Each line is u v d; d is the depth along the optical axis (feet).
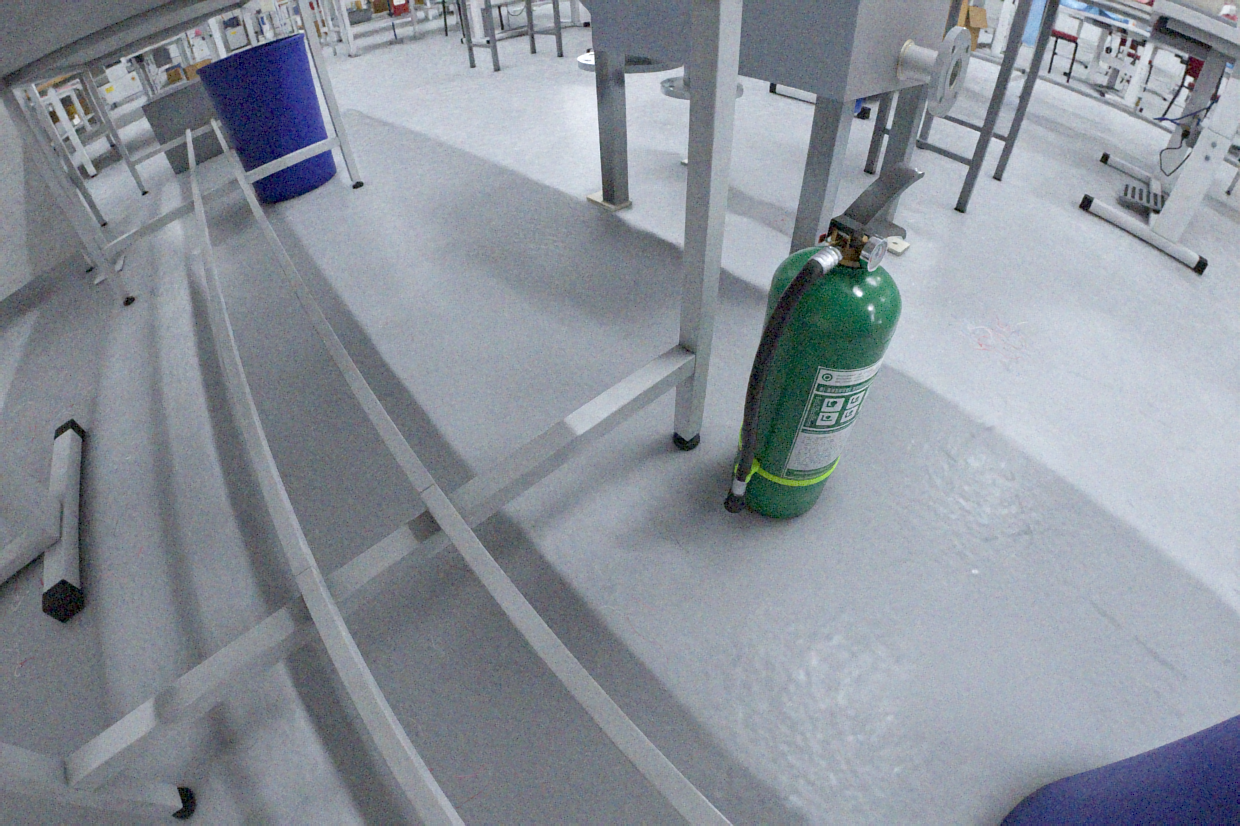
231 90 3.890
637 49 2.969
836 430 1.695
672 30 2.688
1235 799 0.463
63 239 3.900
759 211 4.089
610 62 3.237
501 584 1.293
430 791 0.939
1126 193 4.674
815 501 2.135
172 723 1.054
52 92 6.797
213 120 6.401
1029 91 4.047
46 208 3.598
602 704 1.081
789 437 1.753
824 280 1.385
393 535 1.467
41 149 2.577
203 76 3.766
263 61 3.862
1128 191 4.748
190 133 6.226
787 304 1.327
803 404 1.617
